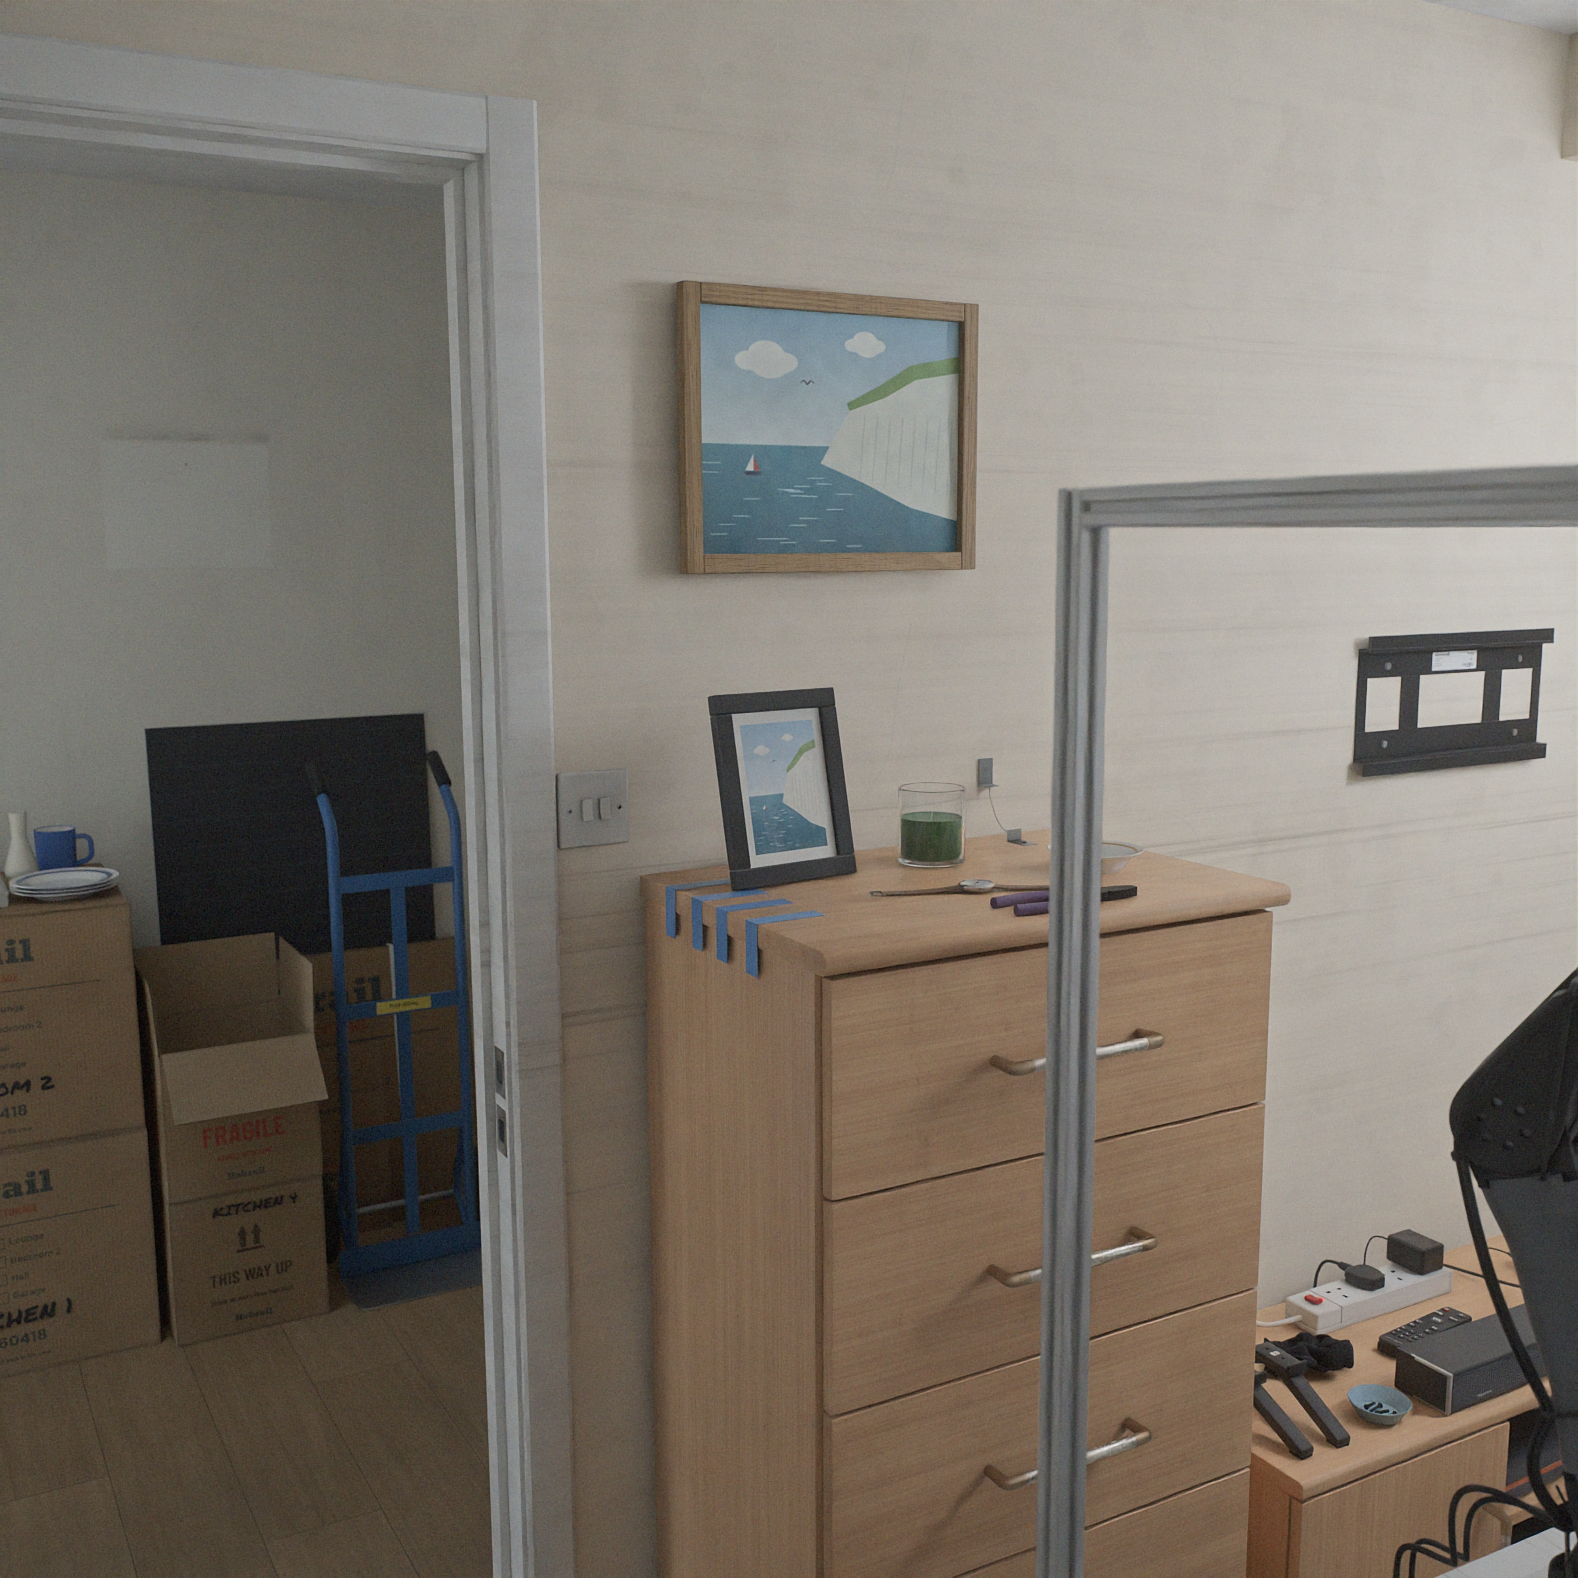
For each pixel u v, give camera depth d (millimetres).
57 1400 3103
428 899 3942
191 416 3563
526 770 1805
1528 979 2741
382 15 1638
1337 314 2328
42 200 3368
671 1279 1913
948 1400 1686
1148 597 2226
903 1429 1662
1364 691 2452
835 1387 1612
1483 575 2553
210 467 3596
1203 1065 1801
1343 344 2341
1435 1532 2144
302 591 3728
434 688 3909
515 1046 1847
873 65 1915
